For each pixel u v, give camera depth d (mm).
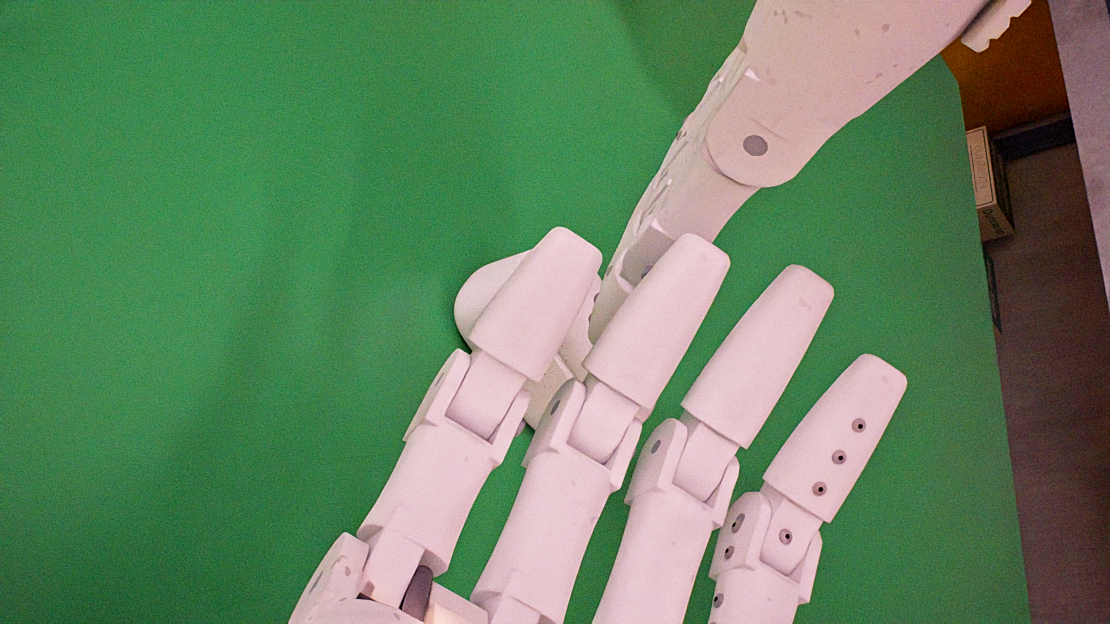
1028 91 1574
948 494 589
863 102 138
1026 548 1355
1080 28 1103
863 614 448
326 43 257
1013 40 1480
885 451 519
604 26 380
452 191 284
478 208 292
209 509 199
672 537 155
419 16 291
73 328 185
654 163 387
